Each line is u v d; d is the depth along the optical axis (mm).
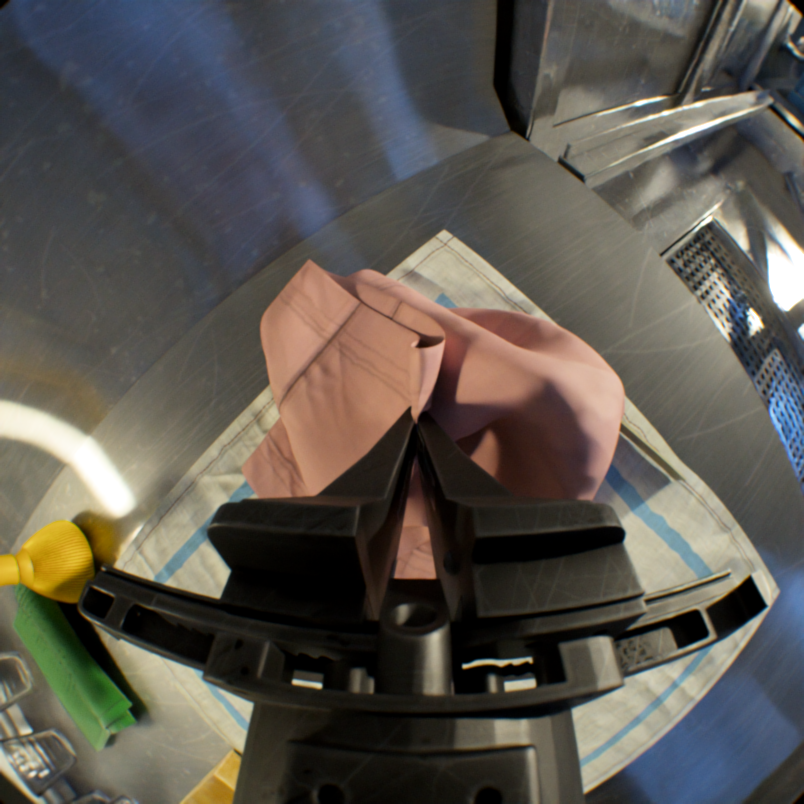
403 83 137
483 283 163
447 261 168
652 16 99
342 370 146
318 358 149
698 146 289
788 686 75
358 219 183
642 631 50
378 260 175
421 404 109
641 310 149
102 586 56
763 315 254
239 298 184
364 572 55
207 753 129
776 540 109
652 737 97
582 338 151
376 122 156
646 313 149
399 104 151
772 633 95
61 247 100
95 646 154
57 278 109
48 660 148
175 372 181
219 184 138
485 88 161
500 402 111
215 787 97
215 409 172
